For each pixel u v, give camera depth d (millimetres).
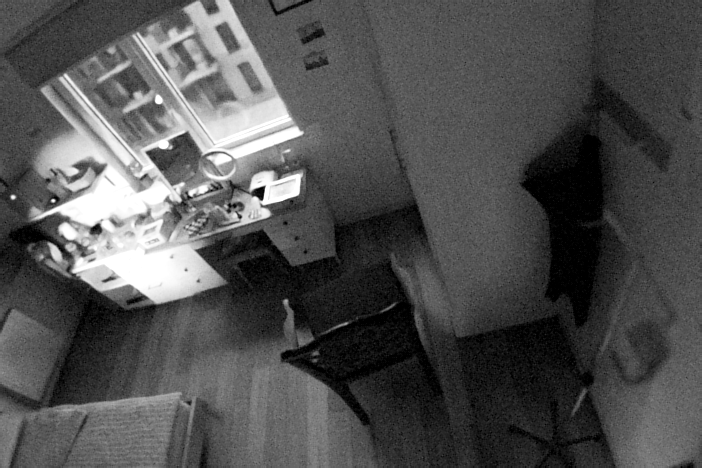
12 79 2129
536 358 2010
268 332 2779
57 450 2089
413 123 1133
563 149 1220
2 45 1965
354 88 2332
